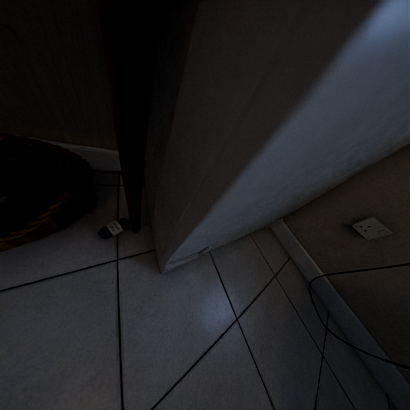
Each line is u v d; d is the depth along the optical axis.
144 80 0.120
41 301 0.222
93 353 0.213
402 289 0.412
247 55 0.059
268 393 0.287
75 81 0.288
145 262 0.366
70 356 0.198
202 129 0.103
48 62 0.247
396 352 0.420
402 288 0.412
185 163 0.138
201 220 0.114
